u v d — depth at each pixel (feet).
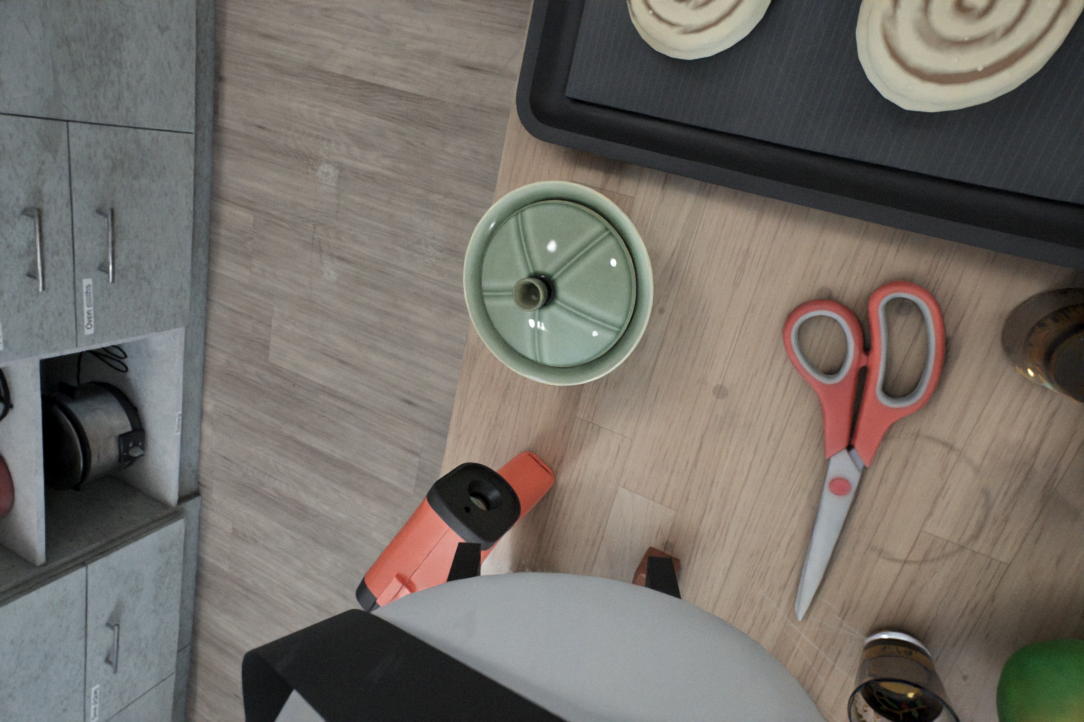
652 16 1.117
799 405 1.272
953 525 1.213
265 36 5.181
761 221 1.222
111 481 6.677
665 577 0.374
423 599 0.287
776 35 1.128
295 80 5.163
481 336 1.296
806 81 1.125
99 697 6.401
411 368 5.366
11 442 5.246
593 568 1.558
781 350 1.262
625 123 1.276
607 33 1.240
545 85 1.303
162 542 6.374
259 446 6.349
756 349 1.281
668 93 1.220
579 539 1.556
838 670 1.368
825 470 1.282
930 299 1.108
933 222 1.063
